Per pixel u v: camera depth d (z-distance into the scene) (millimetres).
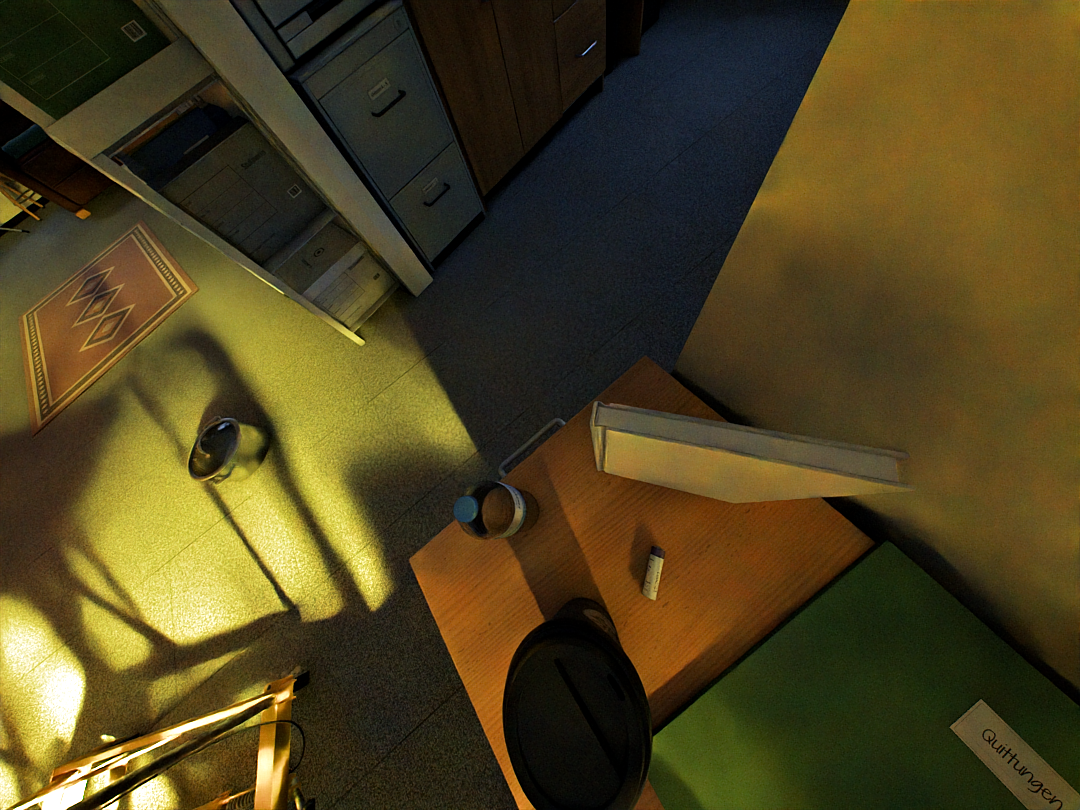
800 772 243
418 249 1363
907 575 273
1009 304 144
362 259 1239
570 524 361
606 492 366
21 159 2638
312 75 843
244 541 1134
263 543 1113
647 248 1244
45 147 2684
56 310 2300
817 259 198
